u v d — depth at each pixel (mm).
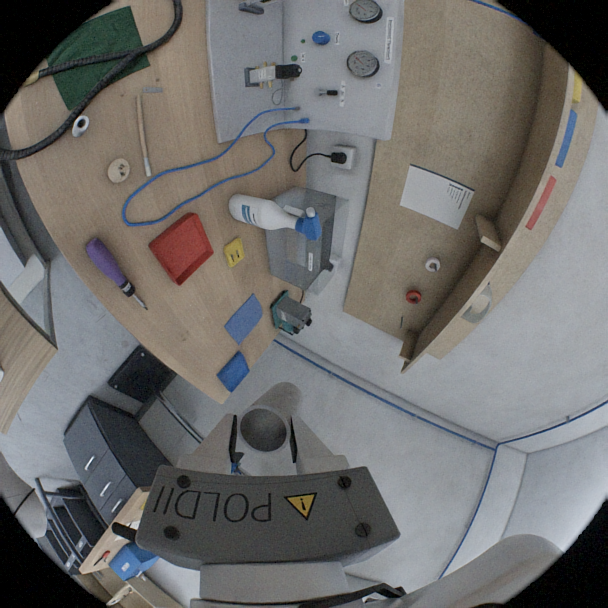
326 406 1548
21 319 172
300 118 428
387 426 1427
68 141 109
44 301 340
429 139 409
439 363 1030
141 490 580
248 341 889
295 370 1735
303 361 1786
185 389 1583
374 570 666
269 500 60
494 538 550
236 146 399
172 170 302
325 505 60
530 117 173
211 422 1432
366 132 383
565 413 539
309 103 384
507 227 347
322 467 89
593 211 165
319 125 423
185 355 569
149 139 230
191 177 352
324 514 56
